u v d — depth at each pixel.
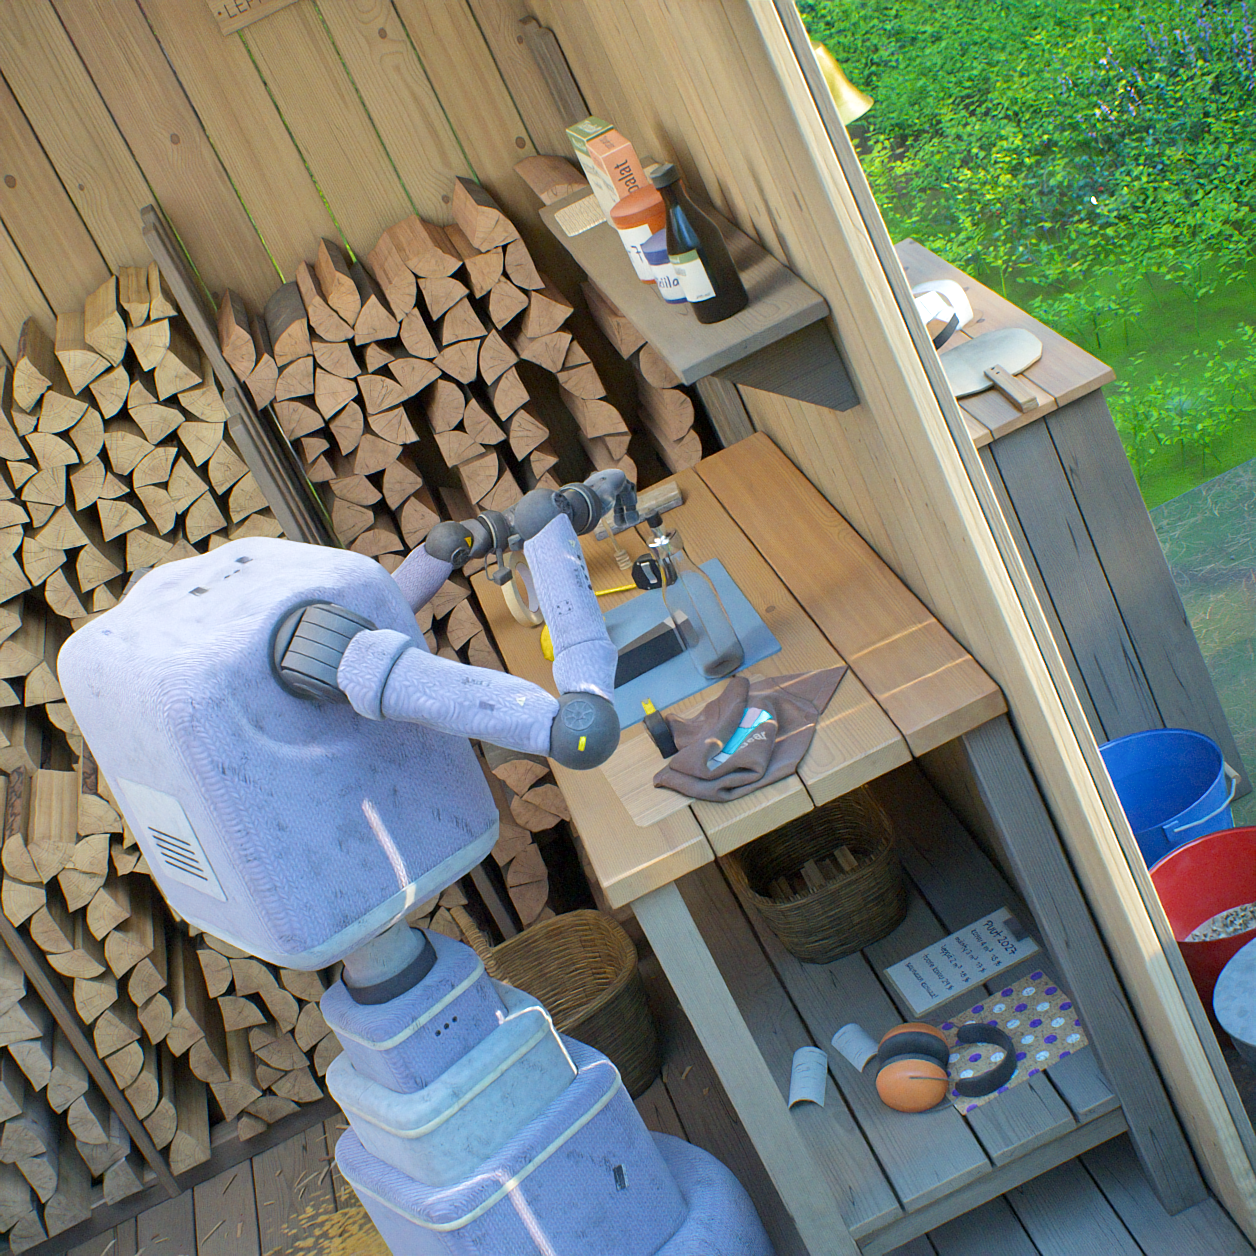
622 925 4.402
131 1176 4.388
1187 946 3.440
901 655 3.149
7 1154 4.322
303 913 3.017
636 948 4.084
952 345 4.142
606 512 3.076
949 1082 3.404
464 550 3.592
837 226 2.572
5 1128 4.304
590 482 3.113
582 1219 3.354
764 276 3.008
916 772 4.171
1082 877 3.097
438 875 3.118
